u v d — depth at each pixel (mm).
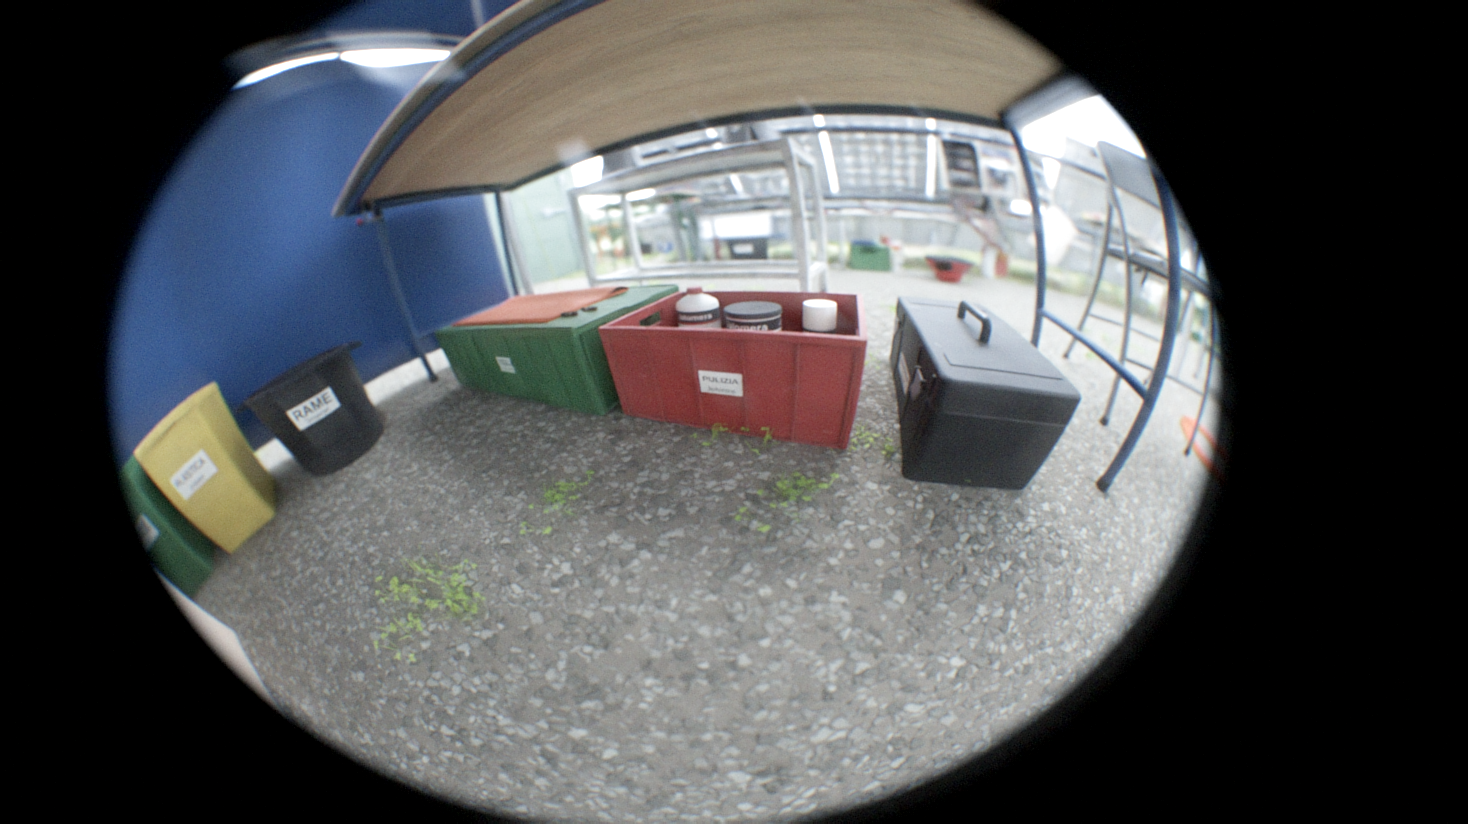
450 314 1172
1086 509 172
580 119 542
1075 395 187
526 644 226
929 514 306
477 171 748
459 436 655
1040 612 100
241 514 271
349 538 353
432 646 200
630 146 779
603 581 312
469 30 476
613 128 644
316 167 478
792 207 829
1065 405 197
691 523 384
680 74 360
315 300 683
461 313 1215
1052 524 195
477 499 460
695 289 649
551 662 205
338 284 755
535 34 153
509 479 504
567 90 375
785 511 365
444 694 136
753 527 362
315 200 548
